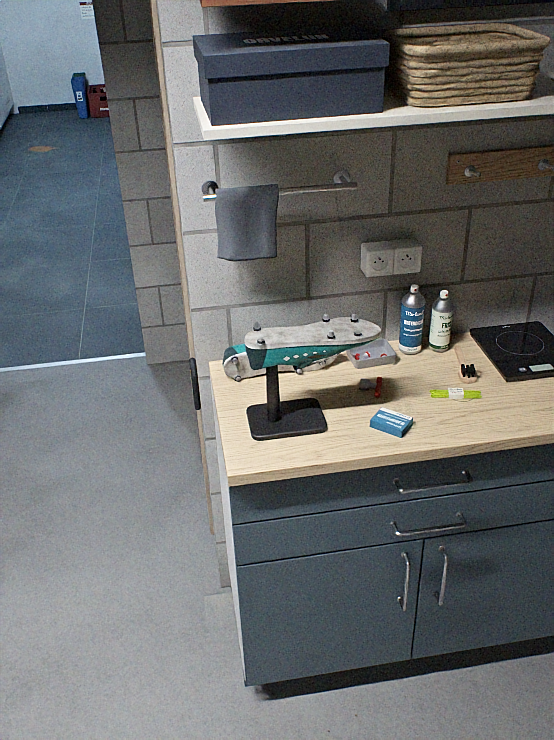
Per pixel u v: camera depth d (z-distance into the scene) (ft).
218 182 5.374
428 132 5.430
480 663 6.859
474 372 5.766
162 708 6.577
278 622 5.964
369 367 6.026
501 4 4.956
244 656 6.130
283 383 5.869
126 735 6.376
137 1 8.699
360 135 5.359
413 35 4.884
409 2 4.854
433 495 5.472
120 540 8.306
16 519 8.638
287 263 5.814
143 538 8.321
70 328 12.425
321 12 4.872
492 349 6.070
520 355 5.980
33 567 8.010
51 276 14.155
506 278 6.223
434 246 5.947
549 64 5.306
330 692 6.658
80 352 11.761
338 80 4.330
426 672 6.798
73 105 25.142
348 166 5.470
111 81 9.123
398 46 4.496
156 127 9.507
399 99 4.752
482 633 6.500
